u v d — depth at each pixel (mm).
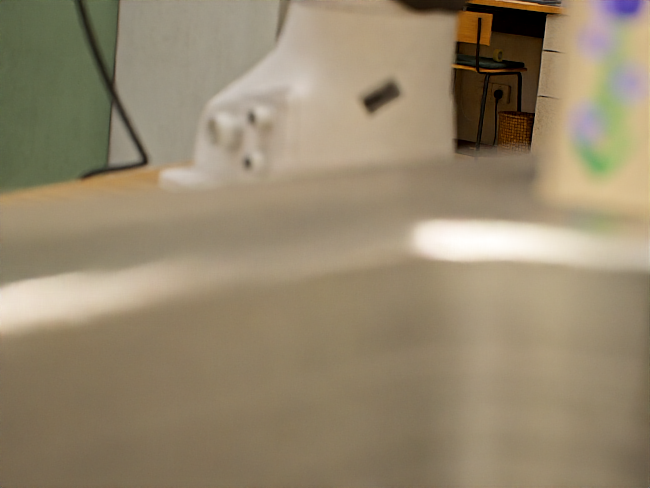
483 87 7093
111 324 309
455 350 400
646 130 466
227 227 372
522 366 406
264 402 349
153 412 322
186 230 362
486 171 525
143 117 2568
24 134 2460
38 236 338
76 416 305
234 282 337
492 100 7680
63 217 382
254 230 375
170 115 2535
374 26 1064
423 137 1088
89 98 2554
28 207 390
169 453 327
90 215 388
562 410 407
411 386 393
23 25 2418
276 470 356
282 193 445
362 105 1071
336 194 452
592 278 403
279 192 446
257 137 1117
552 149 479
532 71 7576
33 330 293
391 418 389
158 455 324
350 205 413
